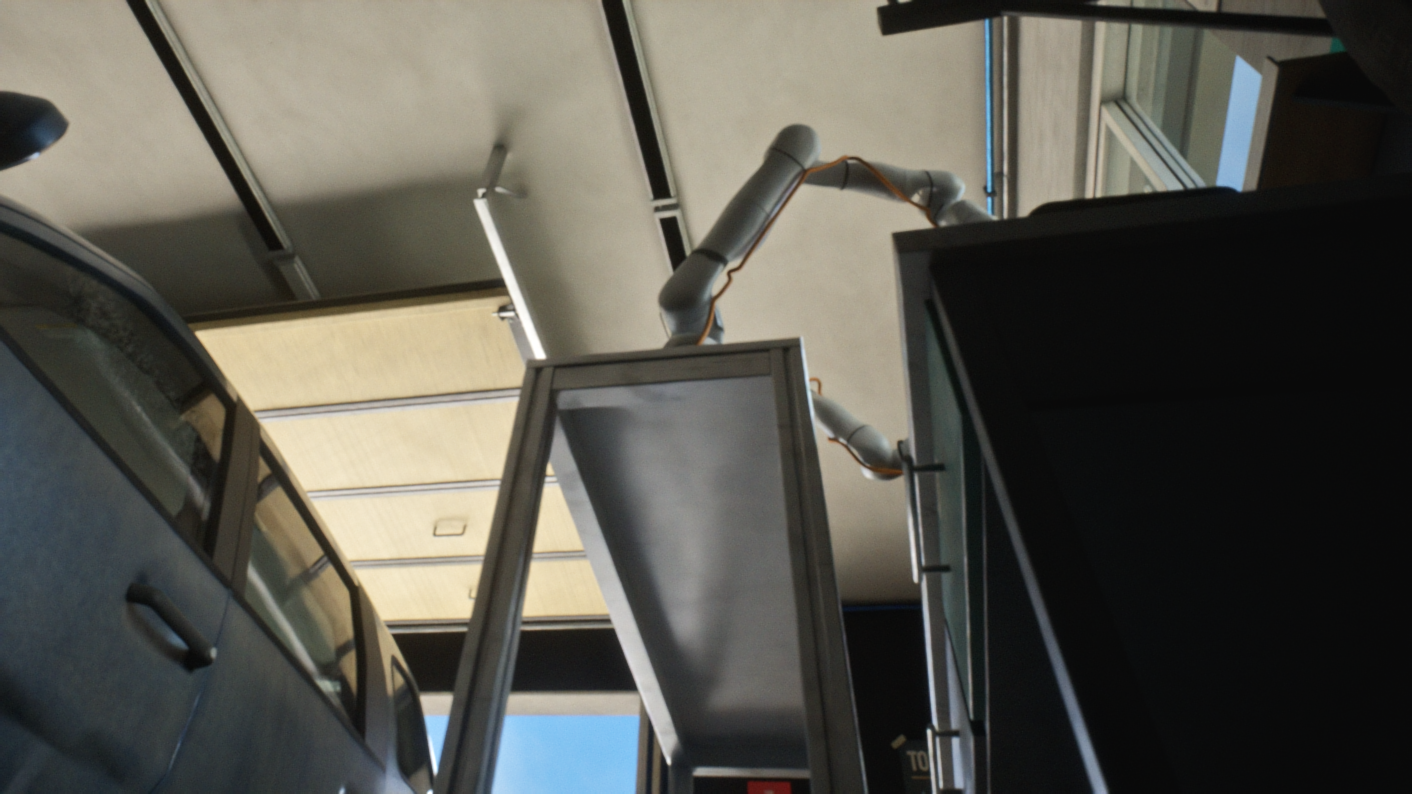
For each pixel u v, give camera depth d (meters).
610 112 2.791
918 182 1.644
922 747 3.618
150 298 1.708
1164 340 0.743
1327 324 0.718
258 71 2.850
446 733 0.740
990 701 1.028
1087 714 0.529
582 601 3.964
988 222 0.883
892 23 1.175
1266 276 0.773
